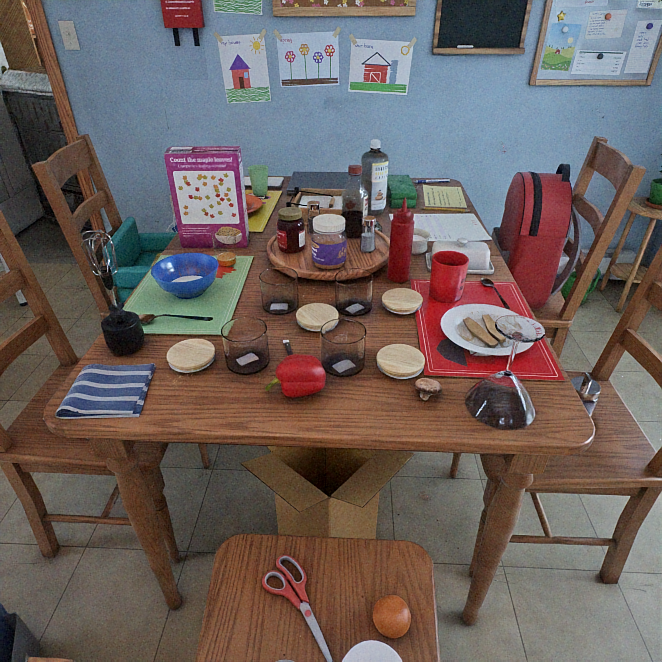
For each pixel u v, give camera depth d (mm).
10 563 1406
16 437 1200
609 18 2081
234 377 921
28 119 3086
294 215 1232
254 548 958
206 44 2232
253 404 860
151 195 2654
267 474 1123
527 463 881
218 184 1295
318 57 2238
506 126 2364
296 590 879
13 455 1155
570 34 2129
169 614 1288
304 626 838
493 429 807
